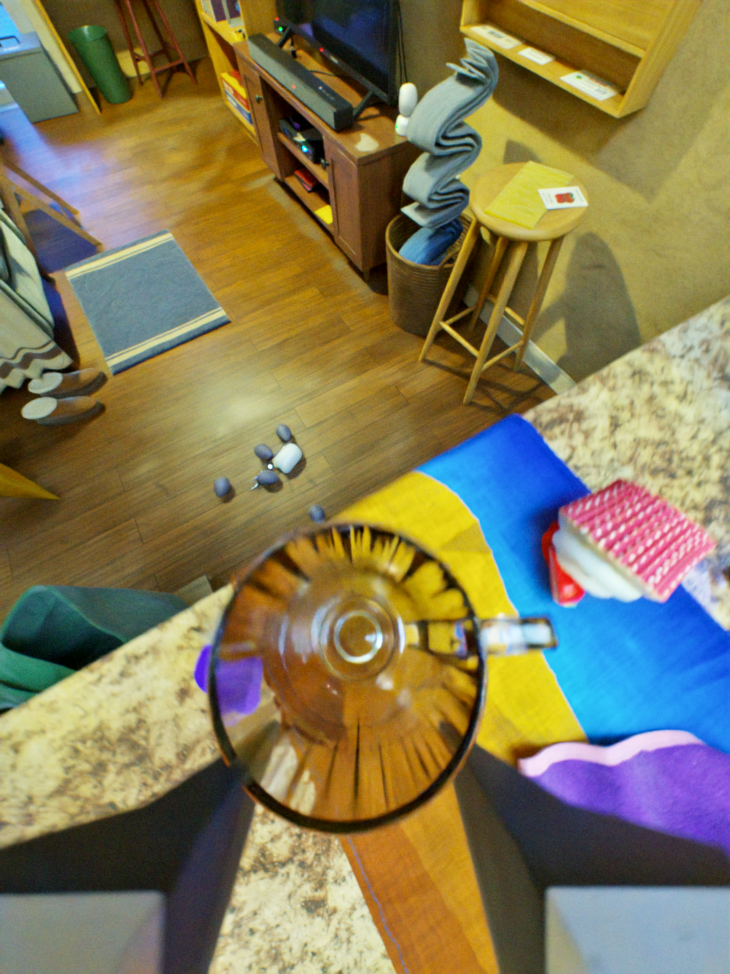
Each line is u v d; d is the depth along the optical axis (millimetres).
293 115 1579
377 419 1352
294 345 1511
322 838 170
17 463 1312
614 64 777
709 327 291
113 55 2233
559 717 186
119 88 2331
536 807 66
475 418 1344
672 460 245
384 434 1325
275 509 1216
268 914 160
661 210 837
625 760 167
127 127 2265
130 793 179
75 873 51
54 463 1308
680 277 868
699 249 813
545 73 826
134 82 2508
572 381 1291
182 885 52
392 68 1106
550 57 850
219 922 66
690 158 753
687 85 708
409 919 158
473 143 1023
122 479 1275
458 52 1067
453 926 157
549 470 243
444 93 933
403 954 154
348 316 1571
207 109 2336
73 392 1399
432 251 1265
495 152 1120
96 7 2255
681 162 768
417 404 1375
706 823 157
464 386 1404
